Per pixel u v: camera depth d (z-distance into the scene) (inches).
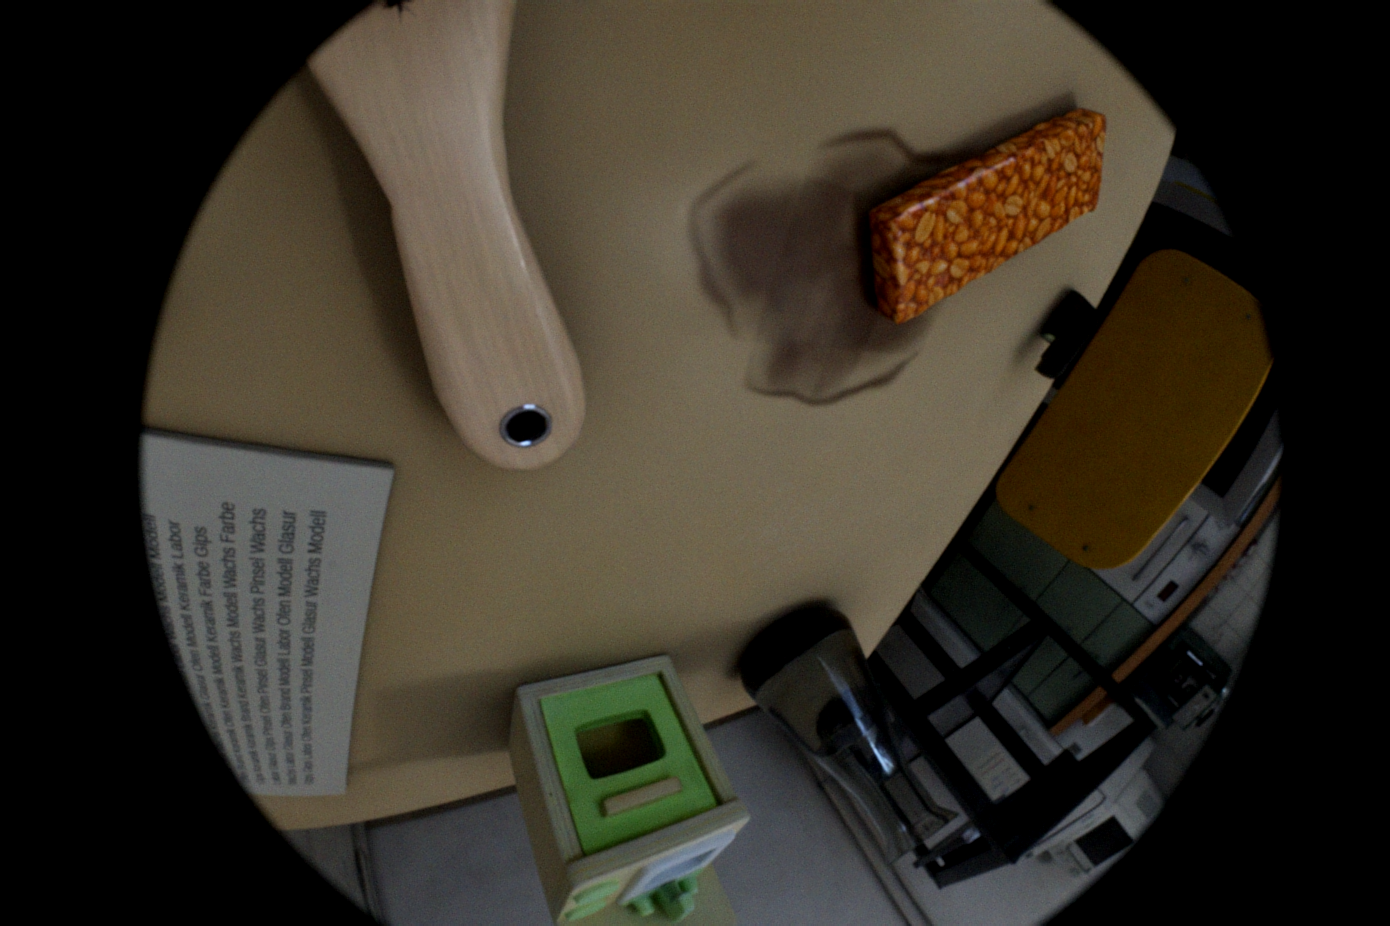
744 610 11.22
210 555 4.85
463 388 4.49
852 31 4.85
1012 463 25.01
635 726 9.54
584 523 7.42
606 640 9.50
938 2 4.97
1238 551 48.76
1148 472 20.28
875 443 9.61
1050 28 5.71
